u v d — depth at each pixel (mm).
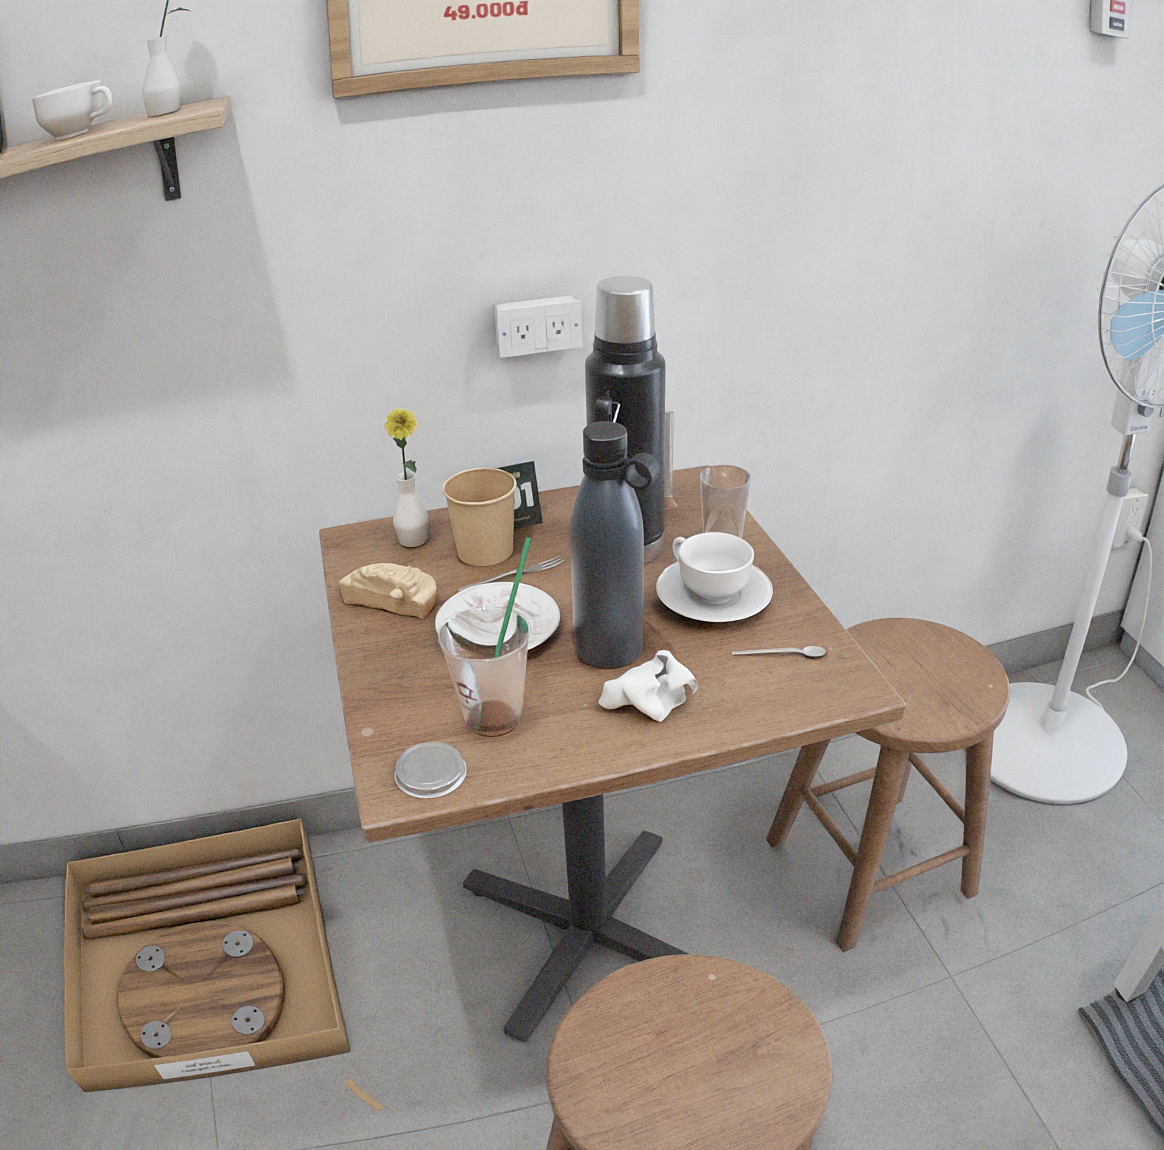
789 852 1810
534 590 1283
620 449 1051
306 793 1798
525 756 1062
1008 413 1815
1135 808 1841
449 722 1106
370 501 1535
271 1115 1350
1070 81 1477
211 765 1703
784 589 1308
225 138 1187
